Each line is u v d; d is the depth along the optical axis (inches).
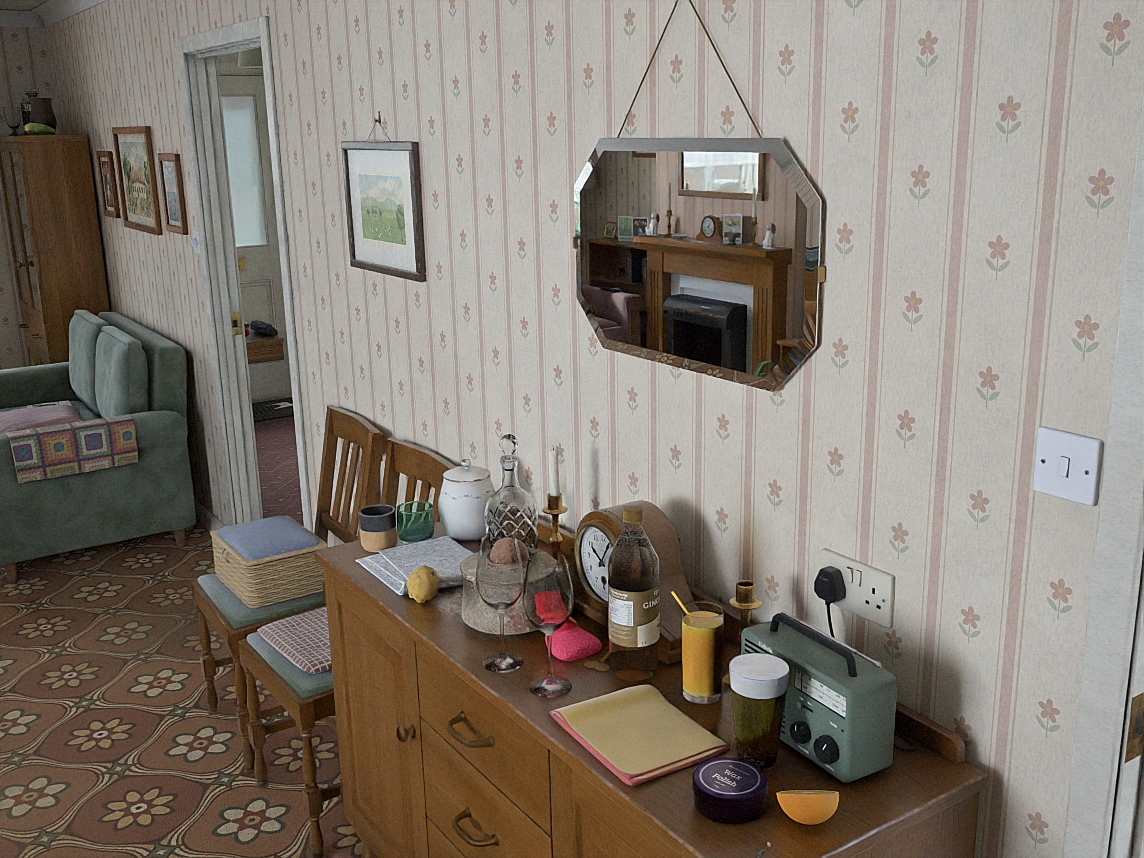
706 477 80.40
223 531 128.93
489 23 94.71
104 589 174.78
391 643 87.27
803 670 62.70
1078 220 53.64
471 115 99.71
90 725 134.85
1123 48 50.50
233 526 129.95
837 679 60.79
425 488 116.49
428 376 115.67
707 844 56.77
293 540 125.08
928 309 61.79
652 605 71.92
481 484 97.76
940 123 59.19
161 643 155.97
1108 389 53.77
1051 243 55.00
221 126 170.90
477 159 100.09
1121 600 54.38
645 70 78.65
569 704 70.69
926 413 63.07
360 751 97.58
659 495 85.50
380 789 94.92
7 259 253.72
